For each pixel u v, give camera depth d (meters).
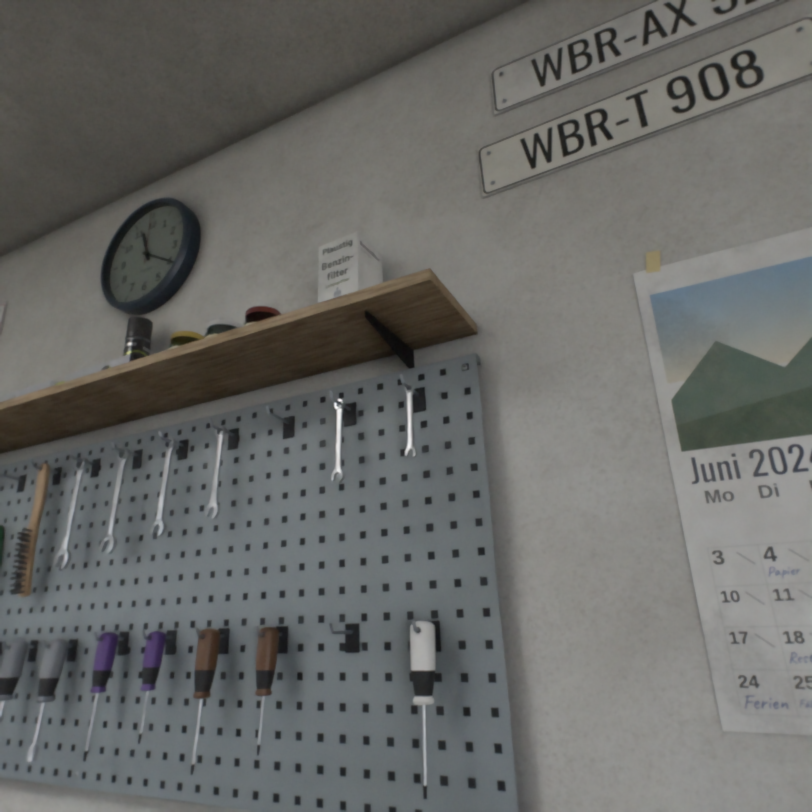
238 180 1.310
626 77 0.924
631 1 0.963
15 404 1.105
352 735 0.786
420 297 0.789
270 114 1.284
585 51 0.971
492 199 0.973
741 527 0.673
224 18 1.072
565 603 0.737
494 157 0.993
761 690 0.621
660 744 0.649
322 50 1.143
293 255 1.155
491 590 0.758
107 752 0.968
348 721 0.794
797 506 0.654
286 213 1.202
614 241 0.851
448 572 0.792
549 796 0.683
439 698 0.748
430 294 0.782
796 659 0.615
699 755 0.630
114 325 1.364
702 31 0.883
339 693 0.812
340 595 0.856
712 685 0.643
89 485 1.193
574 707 0.698
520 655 0.743
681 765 0.635
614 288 0.830
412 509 0.844
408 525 0.839
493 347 0.891
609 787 0.658
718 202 0.798
